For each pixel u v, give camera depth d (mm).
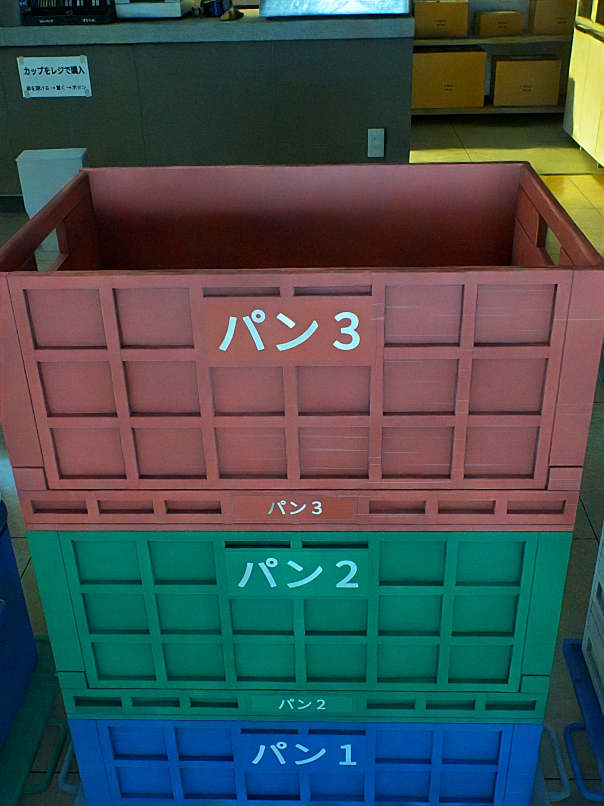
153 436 810
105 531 856
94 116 3840
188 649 939
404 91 3744
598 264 721
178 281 726
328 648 931
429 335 750
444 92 5398
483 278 715
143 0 3774
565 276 711
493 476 813
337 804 1042
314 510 833
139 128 3858
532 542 843
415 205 1045
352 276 718
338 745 991
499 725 967
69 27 3640
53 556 872
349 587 878
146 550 865
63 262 942
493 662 933
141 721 984
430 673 944
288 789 1044
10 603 1308
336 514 834
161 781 1045
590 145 4611
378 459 803
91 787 1042
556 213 849
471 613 901
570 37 5173
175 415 791
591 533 1882
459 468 805
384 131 3828
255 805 1048
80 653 936
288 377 765
